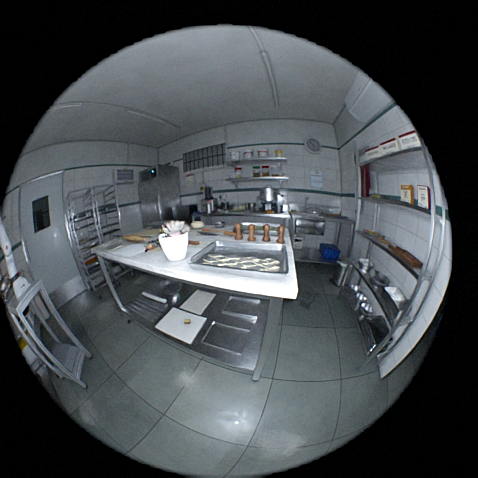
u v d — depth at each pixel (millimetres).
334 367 593
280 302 386
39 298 636
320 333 942
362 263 1027
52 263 1001
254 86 861
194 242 706
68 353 392
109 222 1966
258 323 951
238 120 1830
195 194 2785
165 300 1203
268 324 434
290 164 1929
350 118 708
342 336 825
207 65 480
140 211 2650
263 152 1841
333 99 638
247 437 271
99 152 1397
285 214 1757
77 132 675
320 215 1853
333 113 958
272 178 1938
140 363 762
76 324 913
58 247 1114
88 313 1150
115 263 1911
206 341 828
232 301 1213
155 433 229
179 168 2687
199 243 727
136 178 2369
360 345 649
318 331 969
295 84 652
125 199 2243
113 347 834
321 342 853
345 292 1153
